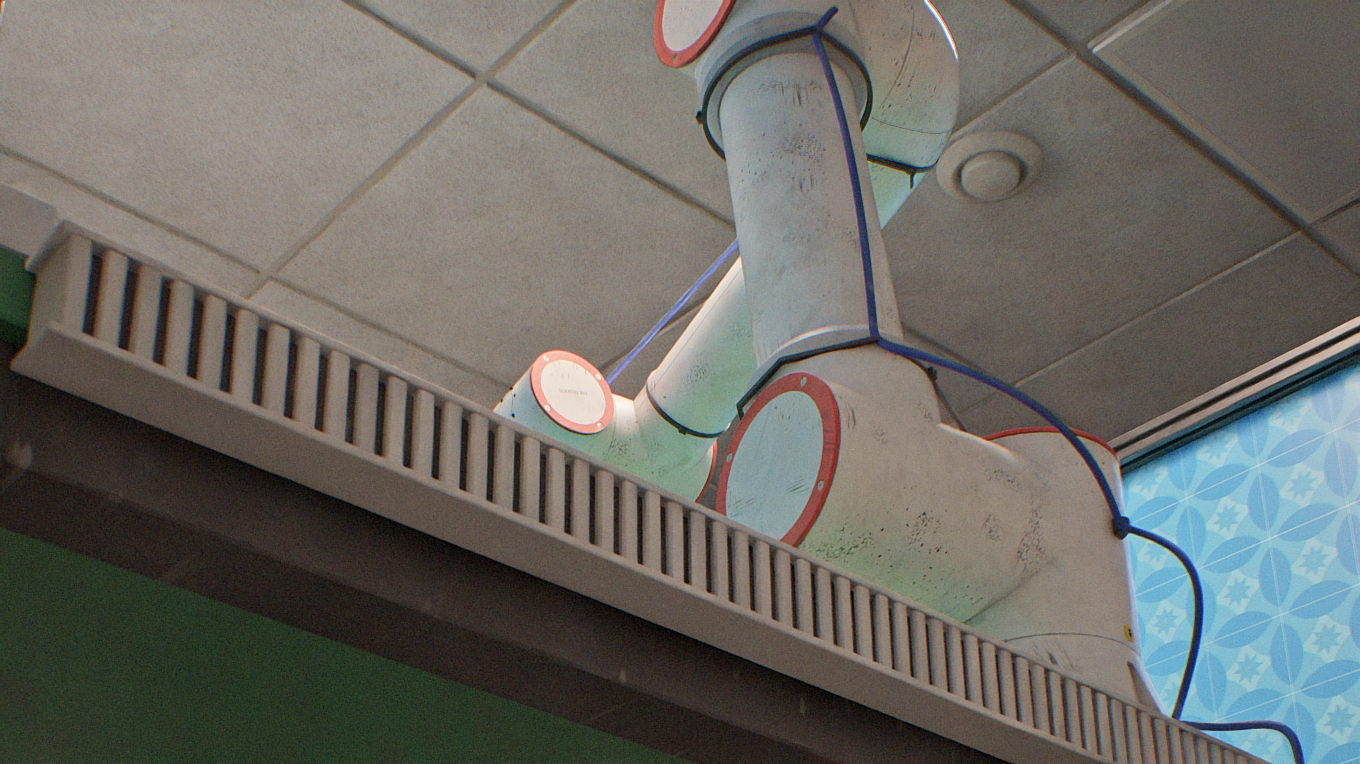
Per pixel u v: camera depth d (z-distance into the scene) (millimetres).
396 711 921
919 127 1351
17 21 2743
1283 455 1929
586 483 745
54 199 3103
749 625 792
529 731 943
